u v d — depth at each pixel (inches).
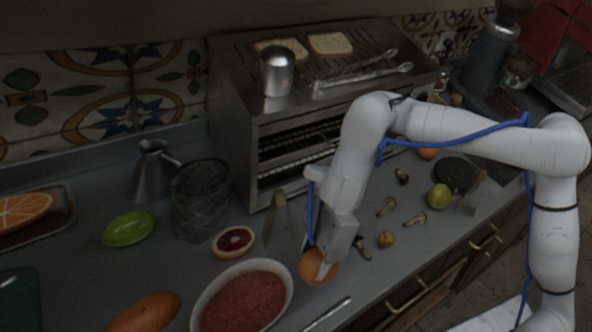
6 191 24.18
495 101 58.71
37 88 22.82
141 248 23.89
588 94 67.10
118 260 23.07
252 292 23.49
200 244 25.32
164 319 21.17
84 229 23.80
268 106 25.28
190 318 22.02
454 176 43.33
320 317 24.59
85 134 25.84
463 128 23.13
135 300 21.90
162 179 26.11
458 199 41.37
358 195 23.10
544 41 63.94
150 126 28.80
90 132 25.98
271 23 33.79
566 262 24.43
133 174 25.40
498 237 54.01
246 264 24.16
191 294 22.91
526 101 66.51
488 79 57.49
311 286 26.42
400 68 36.15
